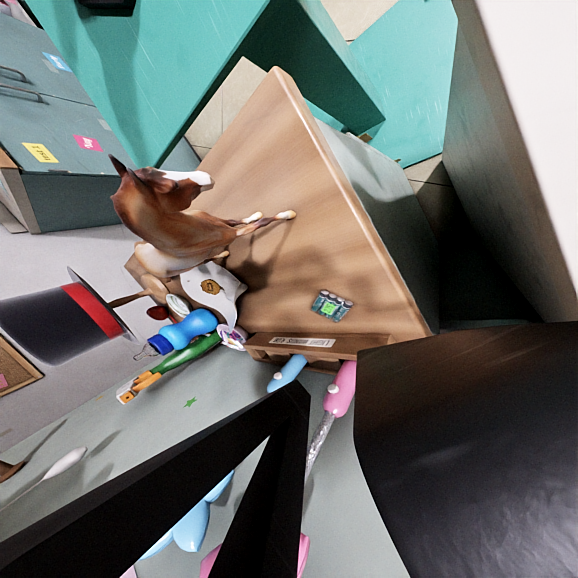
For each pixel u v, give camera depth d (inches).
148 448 10.37
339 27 26.27
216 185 9.98
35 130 27.88
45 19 10.21
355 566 4.42
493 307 14.27
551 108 2.83
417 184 30.43
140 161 12.21
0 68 27.38
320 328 11.49
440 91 24.31
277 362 12.84
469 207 20.28
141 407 14.74
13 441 32.65
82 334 15.55
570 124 2.82
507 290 15.56
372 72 26.49
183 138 45.24
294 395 2.91
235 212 10.26
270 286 11.91
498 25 2.72
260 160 8.03
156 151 10.97
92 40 9.31
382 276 7.85
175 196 4.24
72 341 15.13
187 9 6.57
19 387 34.25
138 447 10.72
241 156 8.39
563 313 6.74
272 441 2.34
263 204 9.07
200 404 12.37
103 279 46.86
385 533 4.71
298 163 7.30
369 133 29.93
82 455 10.48
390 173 18.10
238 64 34.81
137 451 10.46
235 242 11.50
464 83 6.25
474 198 14.51
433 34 22.46
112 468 9.96
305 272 9.87
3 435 32.22
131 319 48.12
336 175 6.90
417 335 8.40
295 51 13.22
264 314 13.89
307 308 11.18
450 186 28.64
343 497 5.62
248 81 35.37
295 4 10.50
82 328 15.49
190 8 6.51
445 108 24.79
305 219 8.34
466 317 14.32
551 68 2.68
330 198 7.34
